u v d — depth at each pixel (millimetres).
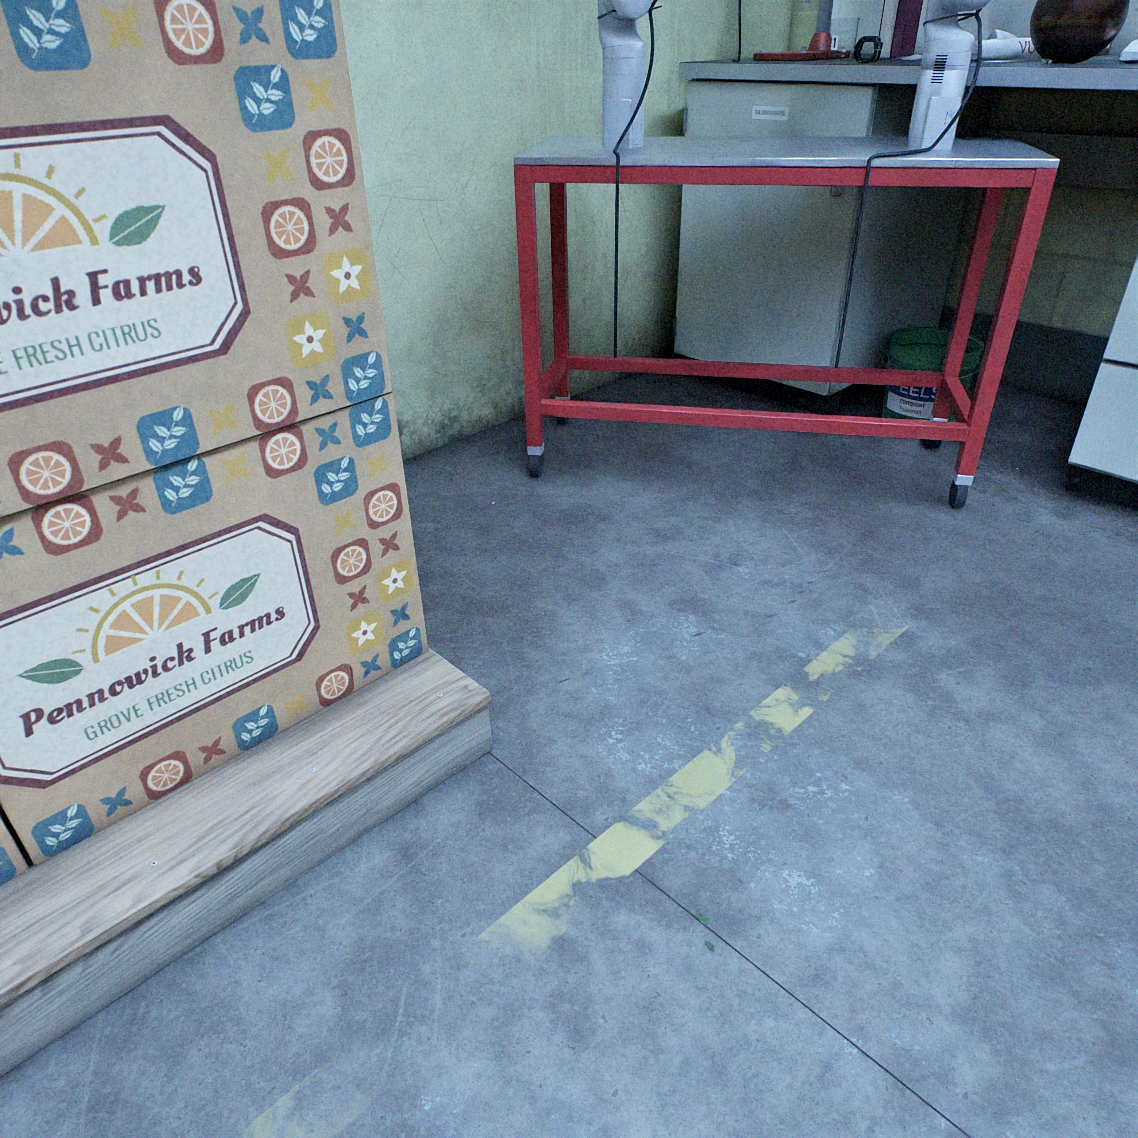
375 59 1828
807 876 1155
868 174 1642
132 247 849
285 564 1125
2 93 732
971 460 1936
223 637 1102
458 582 1786
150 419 925
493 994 1023
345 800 1172
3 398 819
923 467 2200
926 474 2166
